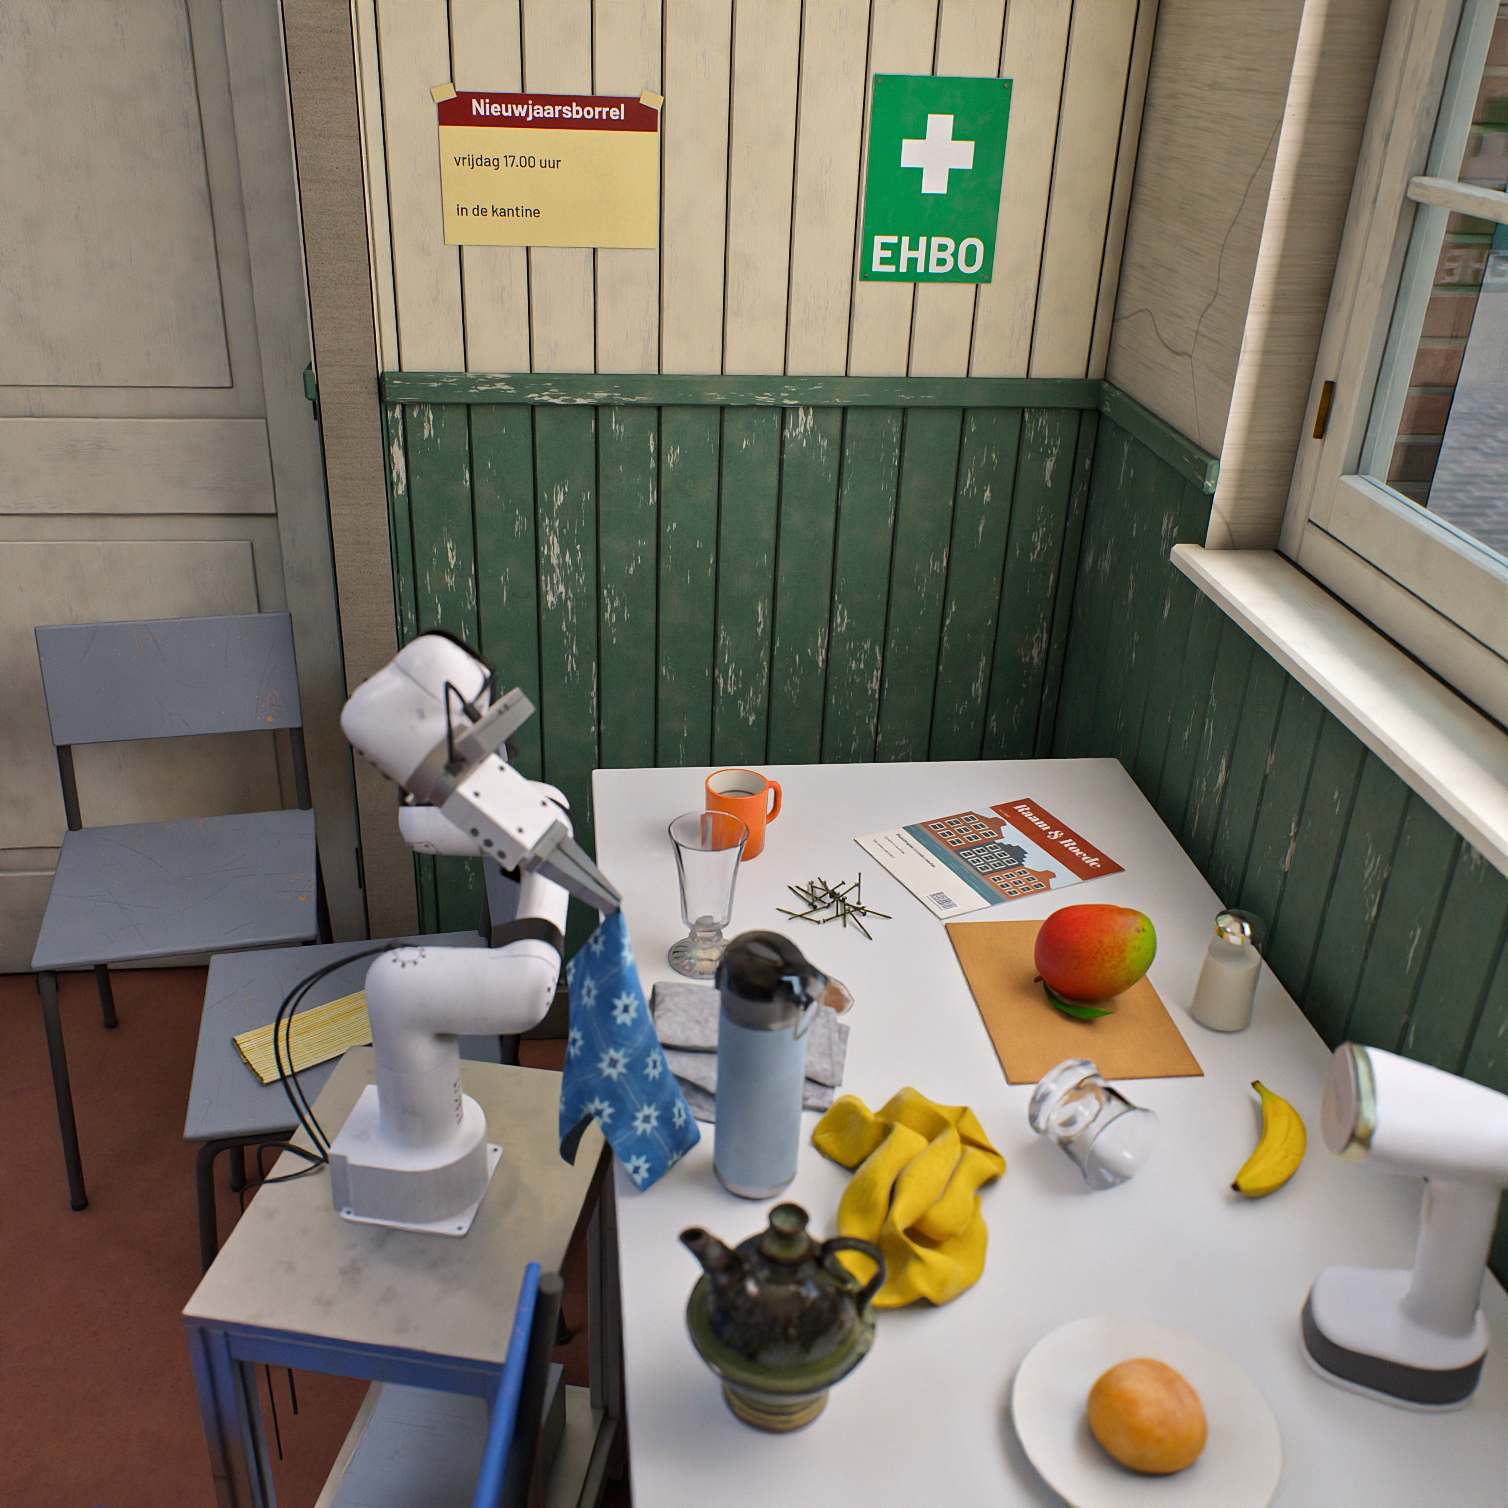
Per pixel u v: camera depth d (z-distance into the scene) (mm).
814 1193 1407
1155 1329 1256
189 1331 1385
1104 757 2380
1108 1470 1147
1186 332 2035
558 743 2508
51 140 2238
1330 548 1864
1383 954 1578
